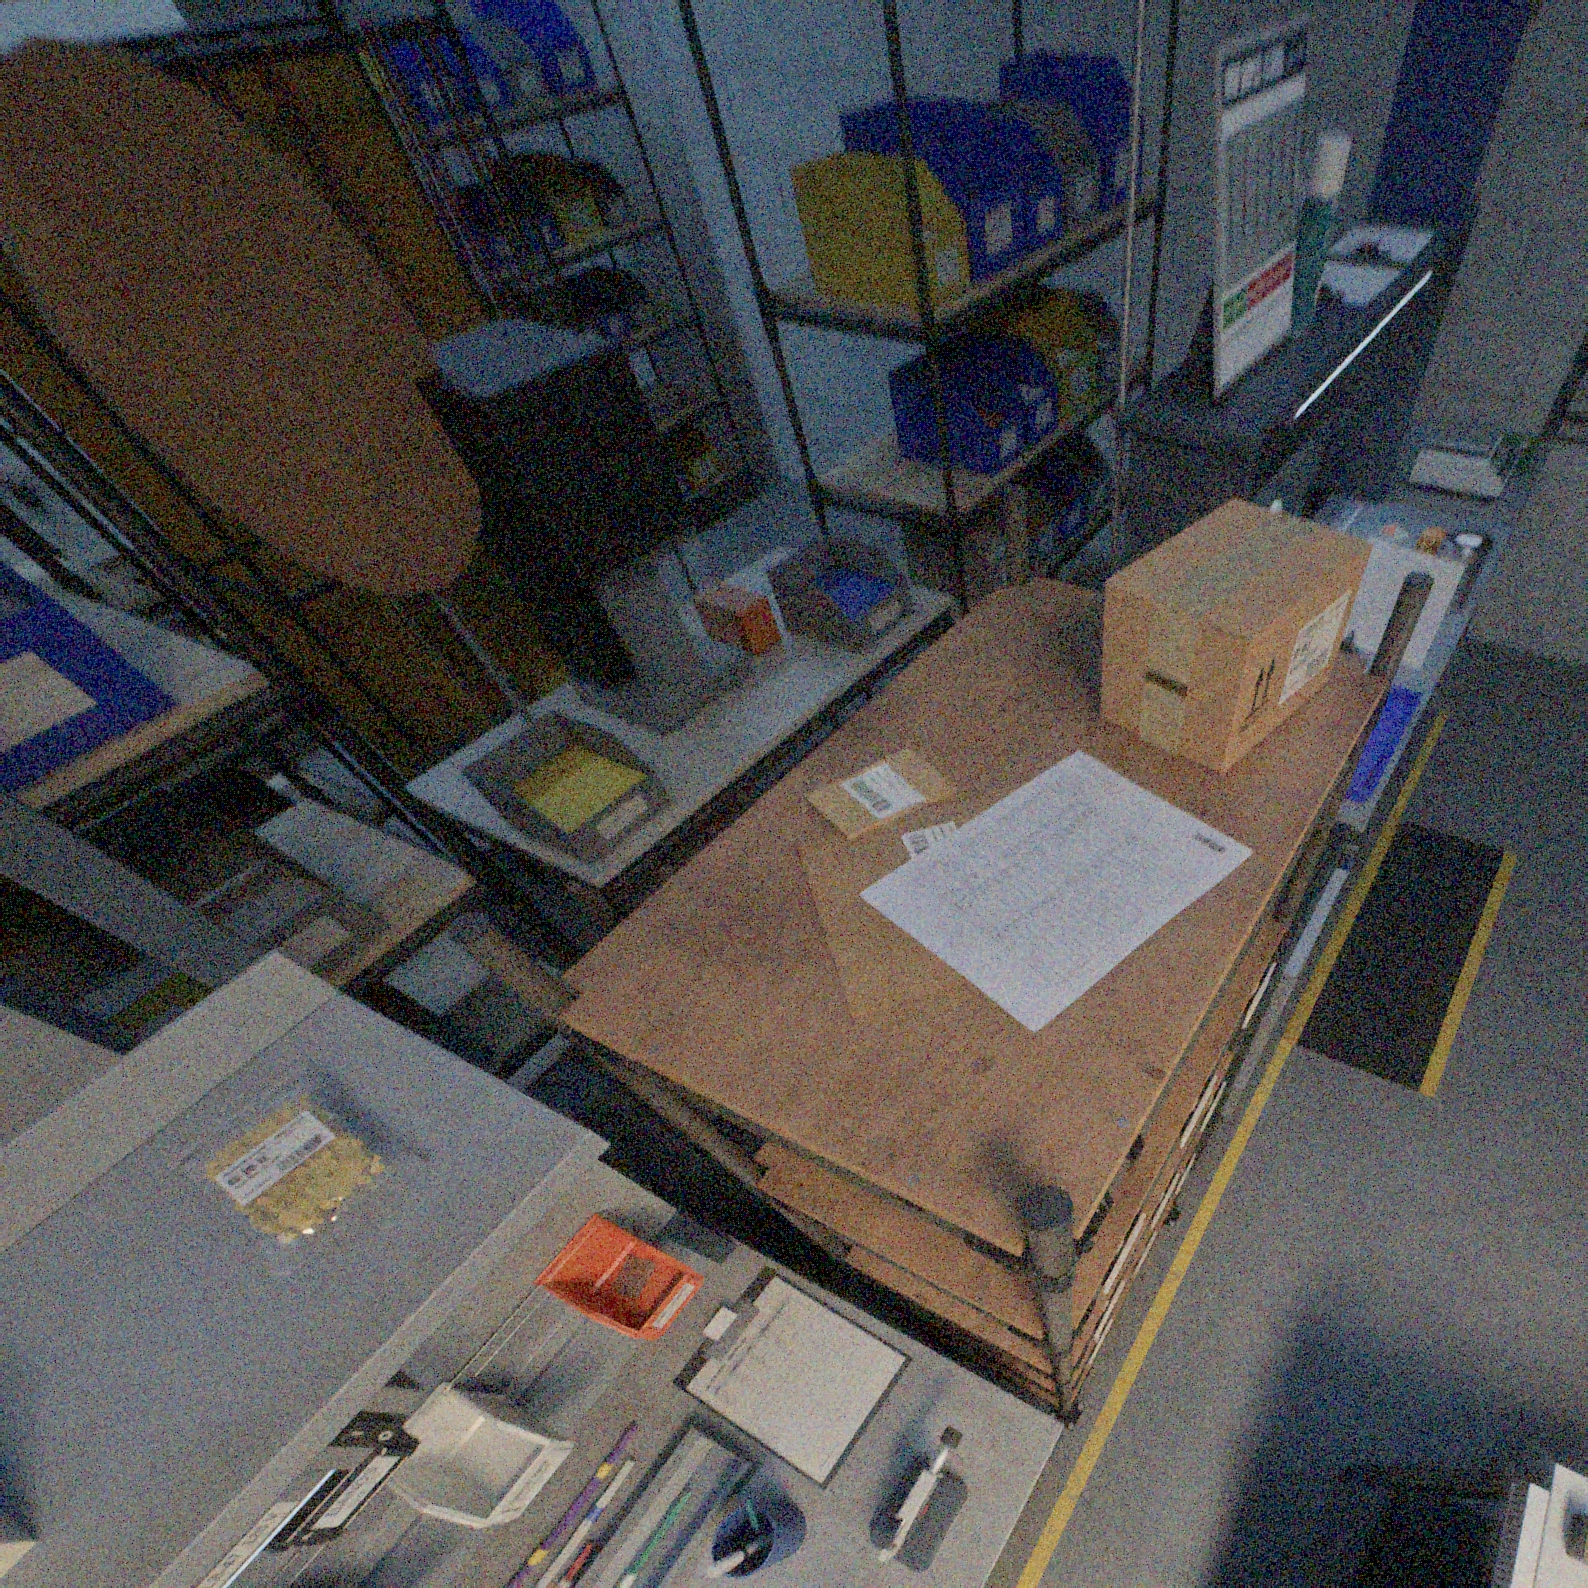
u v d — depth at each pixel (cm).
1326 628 54.4
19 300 155.4
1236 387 113.8
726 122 315.1
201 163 89.5
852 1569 83.1
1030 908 48.8
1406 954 246.5
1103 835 52.1
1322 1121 216.7
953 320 154.3
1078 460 243.0
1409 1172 208.0
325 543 113.3
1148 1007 45.0
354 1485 50.7
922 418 187.1
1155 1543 164.3
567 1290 73.0
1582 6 205.2
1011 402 189.1
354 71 180.5
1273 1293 191.7
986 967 46.3
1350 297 132.9
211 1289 36.7
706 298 377.5
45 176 81.7
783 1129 41.3
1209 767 55.9
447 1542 77.4
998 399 189.9
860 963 46.7
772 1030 44.7
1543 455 227.8
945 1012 45.1
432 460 119.4
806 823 54.0
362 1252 37.5
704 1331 94.2
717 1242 97.5
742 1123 44.8
